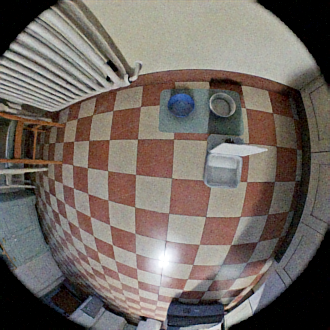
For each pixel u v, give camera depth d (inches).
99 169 24.60
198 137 19.06
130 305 22.70
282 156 14.07
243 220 16.02
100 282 26.48
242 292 12.23
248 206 15.98
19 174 34.47
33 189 40.98
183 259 18.73
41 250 31.82
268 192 14.84
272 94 14.35
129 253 22.29
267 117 15.12
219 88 17.91
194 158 19.16
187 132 19.46
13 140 14.35
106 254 24.45
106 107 24.70
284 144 13.90
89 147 25.73
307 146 10.37
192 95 19.26
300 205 10.52
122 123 23.18
